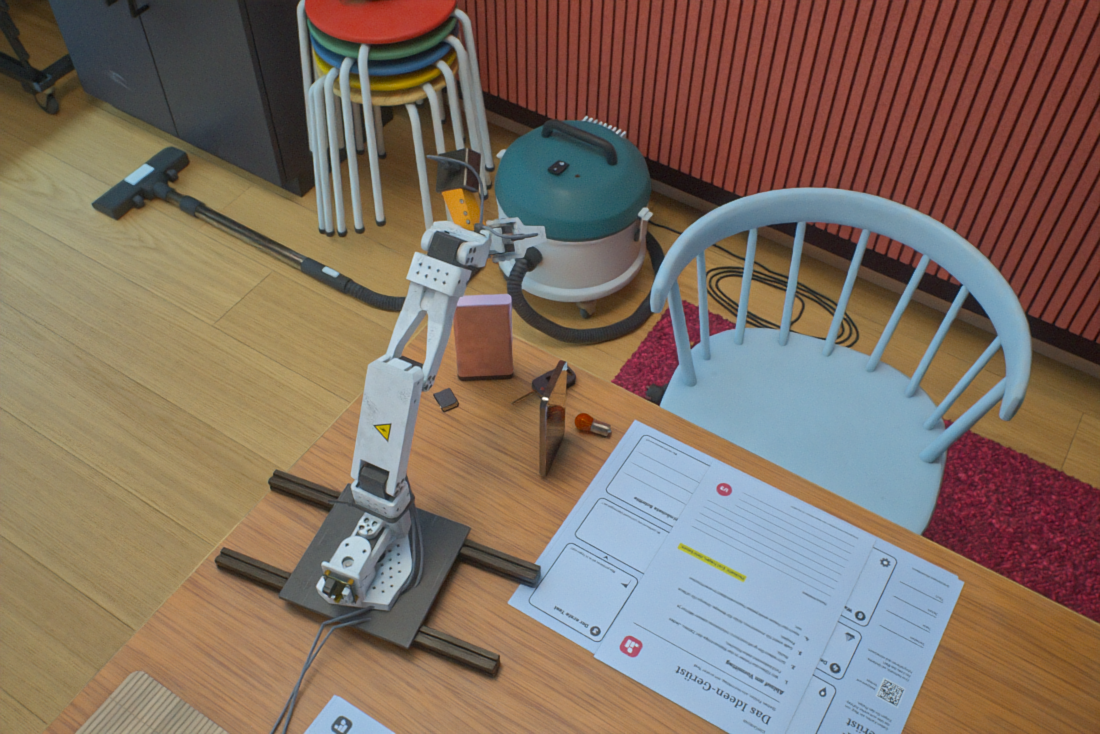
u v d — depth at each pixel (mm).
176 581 2032
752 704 1120
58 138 2847
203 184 2737
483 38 2539
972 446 2233
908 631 1174
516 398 1373
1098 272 2060
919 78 1988
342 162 2794
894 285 2509
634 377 2336
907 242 1640
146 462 2201
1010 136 1972
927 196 2152
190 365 2363
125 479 2174
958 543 2081
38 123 2886
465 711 1114
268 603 1189
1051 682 1140
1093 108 1851
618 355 2393
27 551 2068
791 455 1672
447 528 1220
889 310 2487
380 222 2414
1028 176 2006
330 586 1092
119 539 2087
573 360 2383
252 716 1108
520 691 1129
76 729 1097
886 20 1954
